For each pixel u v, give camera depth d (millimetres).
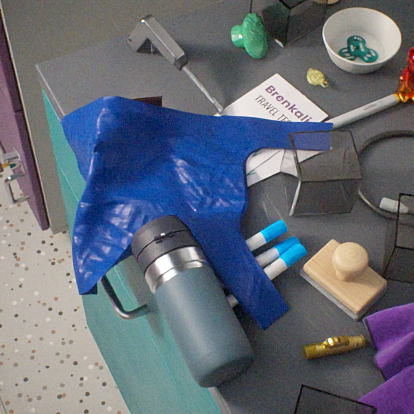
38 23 1498
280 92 1226
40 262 2101
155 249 1000
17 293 2055
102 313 1618
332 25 1272
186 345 959
